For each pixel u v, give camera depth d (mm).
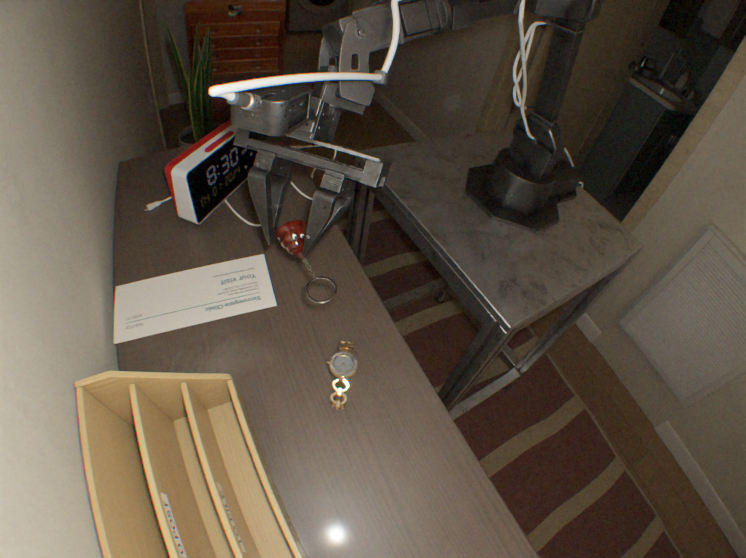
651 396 1365
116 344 396
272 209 356
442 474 372
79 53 379
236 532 236
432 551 319
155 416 276
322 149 2064
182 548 201
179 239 483
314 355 426
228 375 326
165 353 379
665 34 1963
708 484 1158
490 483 375
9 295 181
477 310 597
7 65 188
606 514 1106
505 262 626
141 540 209
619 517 1104
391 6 271
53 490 164
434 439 395
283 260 502
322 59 311
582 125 2034
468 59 1709
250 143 316
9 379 159
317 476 343
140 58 1009
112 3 581
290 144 679
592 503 1127
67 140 334
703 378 1101
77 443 221
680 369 1177
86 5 398
